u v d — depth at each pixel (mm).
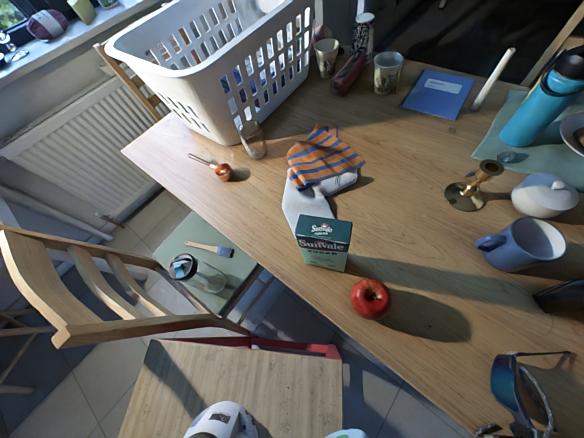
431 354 407
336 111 748
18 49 1002
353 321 448
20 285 424
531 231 427
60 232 1341
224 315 782
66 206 1301
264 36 580
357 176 613
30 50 976
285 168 660
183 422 406
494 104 669
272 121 767
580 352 381
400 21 2364
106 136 1210
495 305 429
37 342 1271
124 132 1262
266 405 402
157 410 420
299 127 735
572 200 441
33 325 1323
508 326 411
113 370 1149
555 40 774
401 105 714
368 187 591
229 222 598
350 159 638
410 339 422
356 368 1017
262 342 998
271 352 441
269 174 658
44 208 1167
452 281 459
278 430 383
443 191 557
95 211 1436
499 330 410
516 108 646
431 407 922
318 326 1119
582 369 370
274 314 1173
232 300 796
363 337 433
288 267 518
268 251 544
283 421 388
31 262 487
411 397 945
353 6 1531
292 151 633
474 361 394
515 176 550
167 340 478
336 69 860
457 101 690
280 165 669
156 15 652
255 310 1194
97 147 1199
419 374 396
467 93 700
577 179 522
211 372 437
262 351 444
